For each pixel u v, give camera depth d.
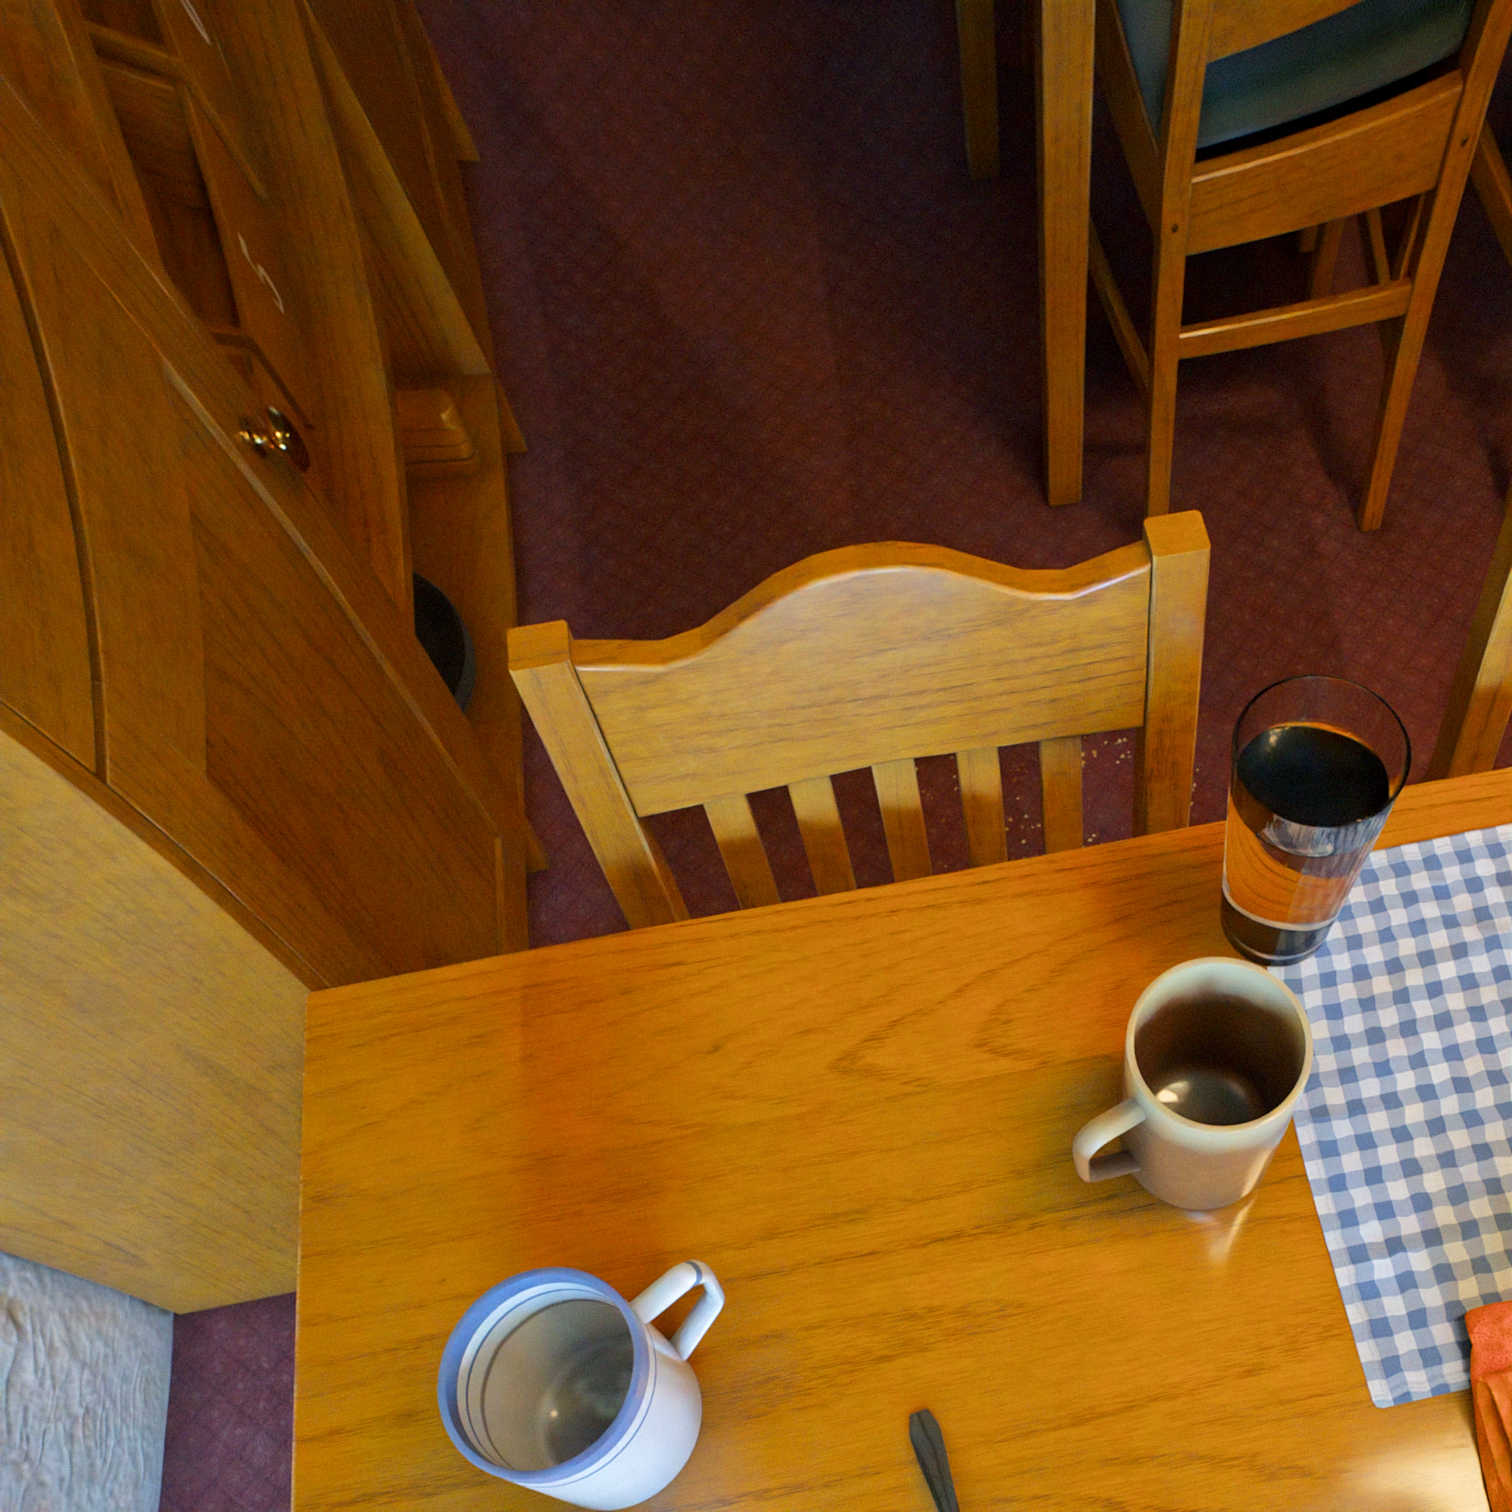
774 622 0.580
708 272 1.919
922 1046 0.615
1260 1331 0.562
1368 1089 0.602
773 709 0.620
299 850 0.933
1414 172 1.384
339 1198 0.592
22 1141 1.007
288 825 0.924
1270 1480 0.539
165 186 1.352
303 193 1.387
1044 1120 0.600
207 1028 0.913
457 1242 0.583
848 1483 0.541
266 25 1.439
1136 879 0.647
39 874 0.761
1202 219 1.361
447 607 1.516
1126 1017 0.619
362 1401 0.558
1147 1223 0.581
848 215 1.957
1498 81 1.985
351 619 1.102
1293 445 1.780
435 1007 0.627
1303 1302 0.566
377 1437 0.552
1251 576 1.695
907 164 1.988
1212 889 0.644
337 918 0.958
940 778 1.587
